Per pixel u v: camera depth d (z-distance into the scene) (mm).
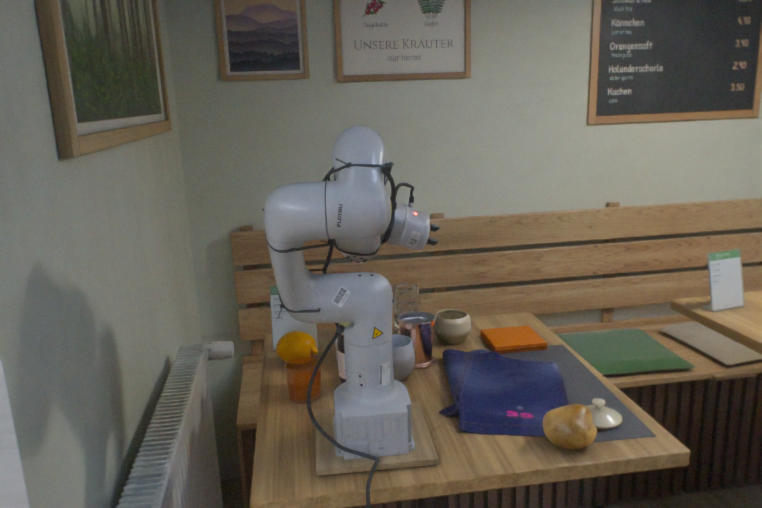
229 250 2080
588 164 2213
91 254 1002
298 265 925
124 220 1223
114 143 1105
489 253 2182
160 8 1798
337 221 838
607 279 2281
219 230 2060
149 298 1390
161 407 1236
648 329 2321
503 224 2164
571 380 1278
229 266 2093
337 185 848
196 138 1982
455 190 2157
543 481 993
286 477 987
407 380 1308
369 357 1008
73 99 929
